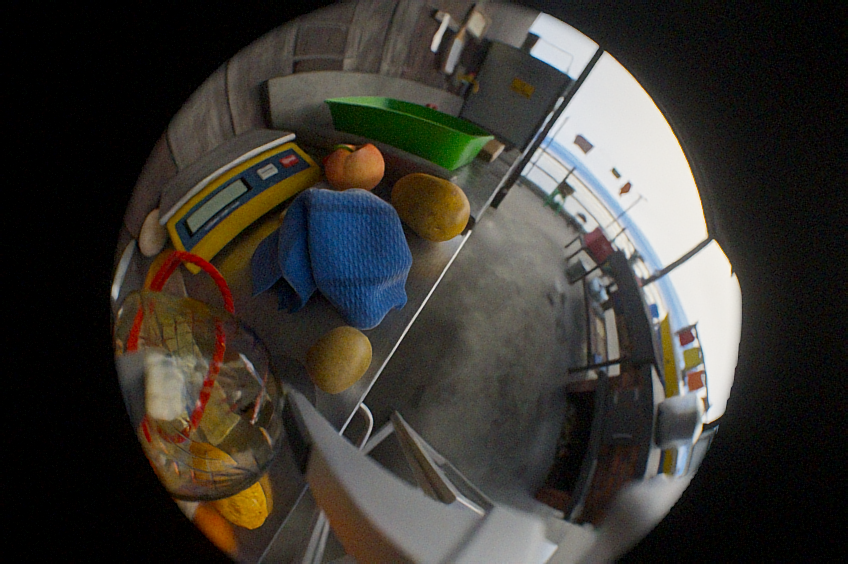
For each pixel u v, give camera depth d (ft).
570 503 1.450
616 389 2.384
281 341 0.393
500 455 2.723
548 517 2.075
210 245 0.331
